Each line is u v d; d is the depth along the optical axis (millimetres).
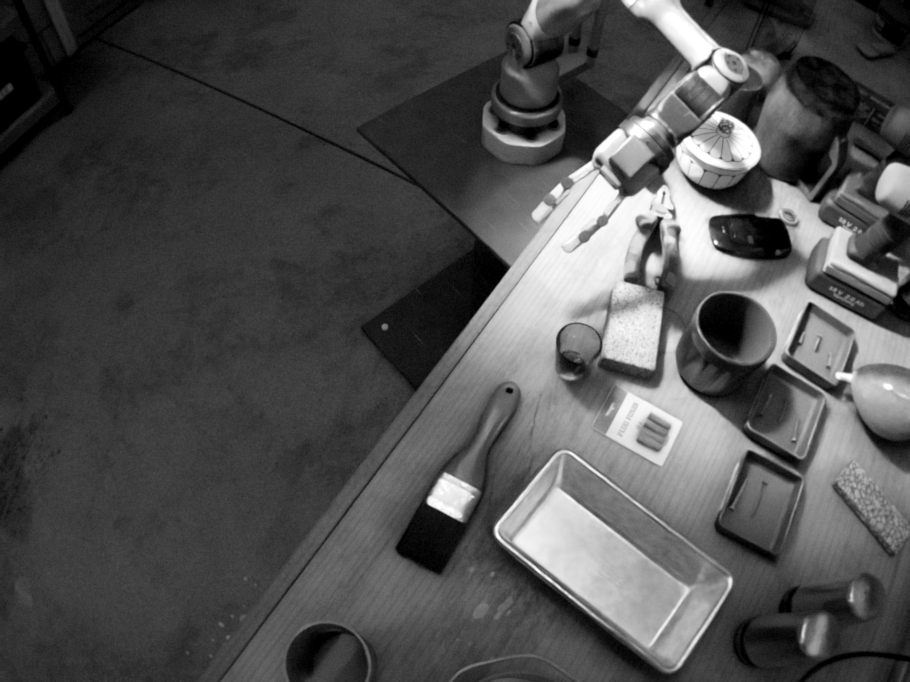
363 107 2182
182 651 1291
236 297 1772
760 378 700
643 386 692
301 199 1959
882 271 701
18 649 1236
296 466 1531
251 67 2311
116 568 1376
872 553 595
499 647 555
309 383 1644
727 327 699
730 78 589
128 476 1496
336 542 600
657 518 555
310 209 1939
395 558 595
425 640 557
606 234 797
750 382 697
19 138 2152
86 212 1935
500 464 645
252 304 1761
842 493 621
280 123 2140
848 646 545
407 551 585
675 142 603
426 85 2250
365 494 625
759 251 772
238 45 2393
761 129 830
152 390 1619
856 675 529
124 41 2459
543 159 1020
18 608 1291
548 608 574
